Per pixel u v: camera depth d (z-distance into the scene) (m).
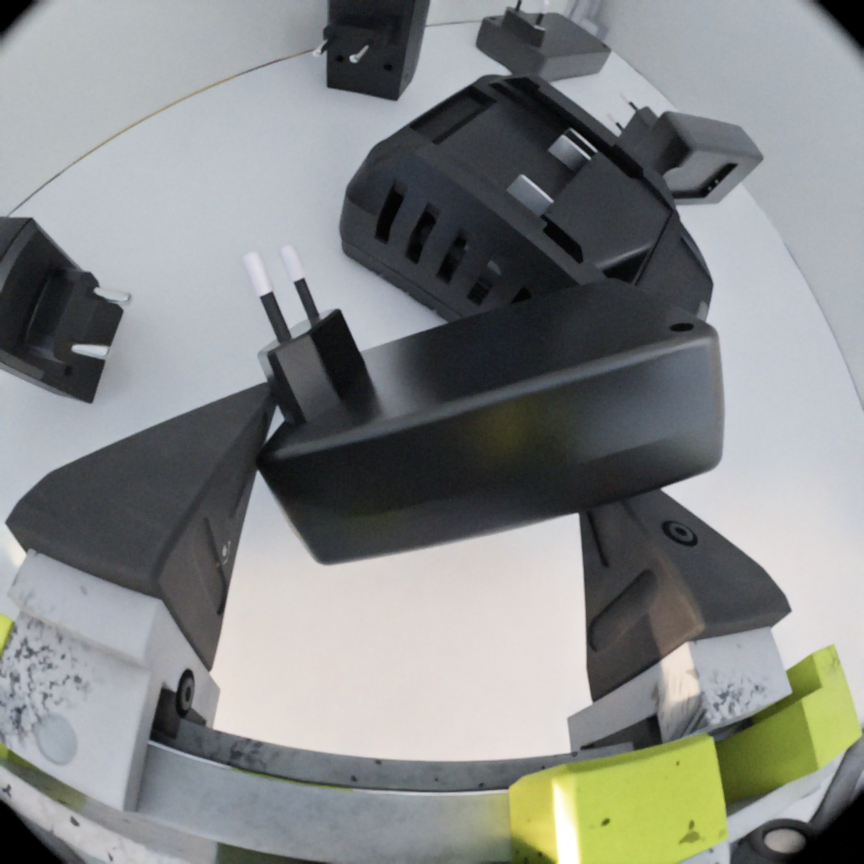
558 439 0.066
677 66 0.215
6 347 0.083
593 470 0.068
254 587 0.143
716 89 0.202
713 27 0.162
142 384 0.150
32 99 0.102
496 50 0.208
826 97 0.127
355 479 0.072
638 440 0.065
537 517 0.073
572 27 0.207
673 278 0.146
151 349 0.153
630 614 0.066
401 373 0.088
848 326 0.211
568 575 0.162
